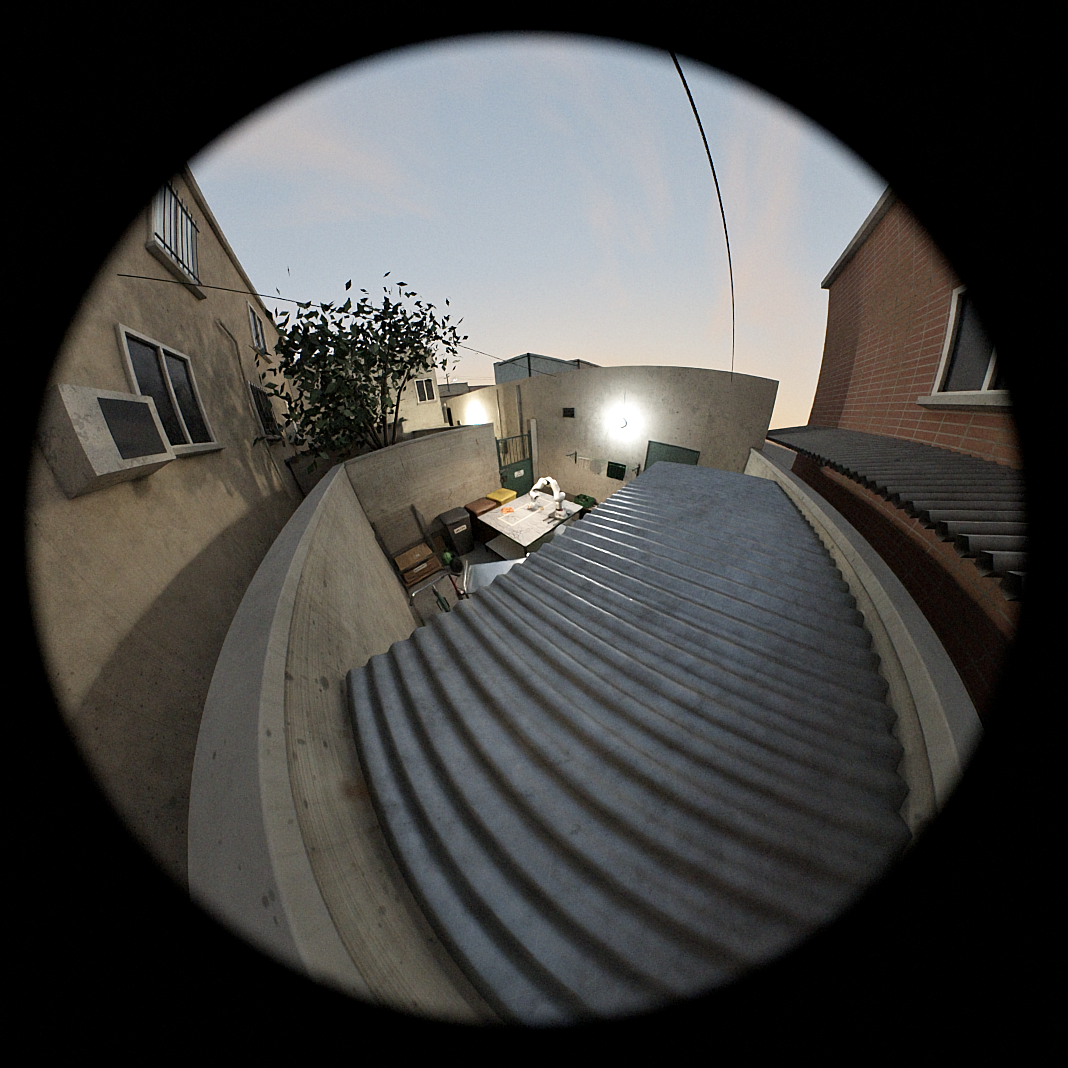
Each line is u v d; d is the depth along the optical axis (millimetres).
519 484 5047
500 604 536
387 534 3158
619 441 3350
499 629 481
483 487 4298
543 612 492
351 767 164
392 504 3046
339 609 568
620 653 354
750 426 1663
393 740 229
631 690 293
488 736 253
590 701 294
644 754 185
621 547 671
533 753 224
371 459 2527
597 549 681
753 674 218
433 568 3526
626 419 3045
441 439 3220
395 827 95
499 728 274
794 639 219
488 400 5399
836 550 286
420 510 3471
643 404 2697
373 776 160
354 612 690
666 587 489
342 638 476
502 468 4471
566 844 91
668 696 255
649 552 613
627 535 721
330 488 1113
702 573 474
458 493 3920
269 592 272
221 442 839
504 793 169
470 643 448
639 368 2417
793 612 264
